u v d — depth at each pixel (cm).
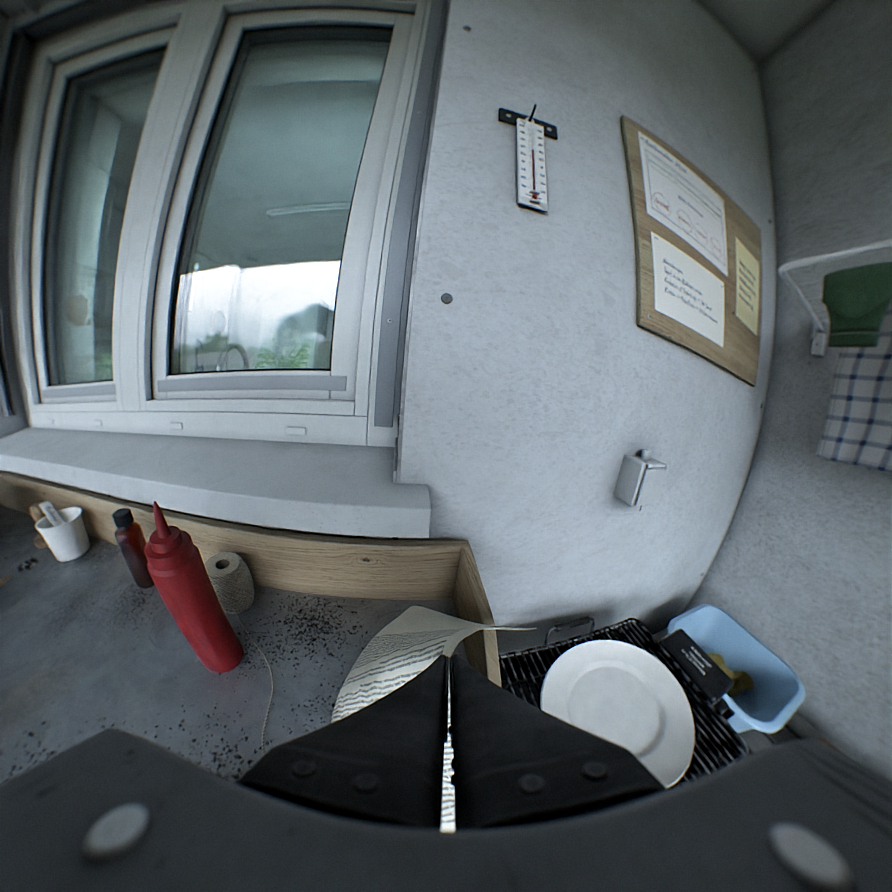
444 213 26.5
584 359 33.6
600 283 30.8
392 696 6.3
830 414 20.9
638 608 53.9
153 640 17.4
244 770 9.8
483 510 37.7
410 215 29.6
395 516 30.9
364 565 33.7
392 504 31.1
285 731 14.4
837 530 22.1
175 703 12.4
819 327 23.9
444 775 8.4
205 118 21.3
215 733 11.7
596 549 43.4
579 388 34.6
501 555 40.4
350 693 14.6
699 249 28.7
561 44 15.8
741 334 34.8
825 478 26.2
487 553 39.9
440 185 25.1
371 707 5.5
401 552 33.7
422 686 7.3
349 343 41.2
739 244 28.6
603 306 31.8
